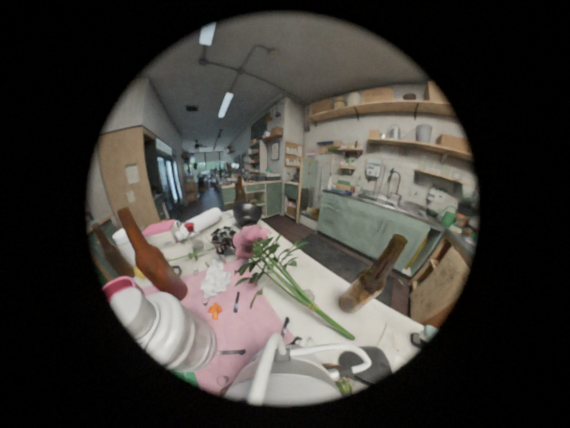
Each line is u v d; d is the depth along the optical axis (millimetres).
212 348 80
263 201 2337
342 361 66
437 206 640
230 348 96
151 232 262
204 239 413
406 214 749
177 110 1295
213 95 1273
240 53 526
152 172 1131
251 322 156
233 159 5169
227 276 260
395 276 852
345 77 840
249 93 1451
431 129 416
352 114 1298
